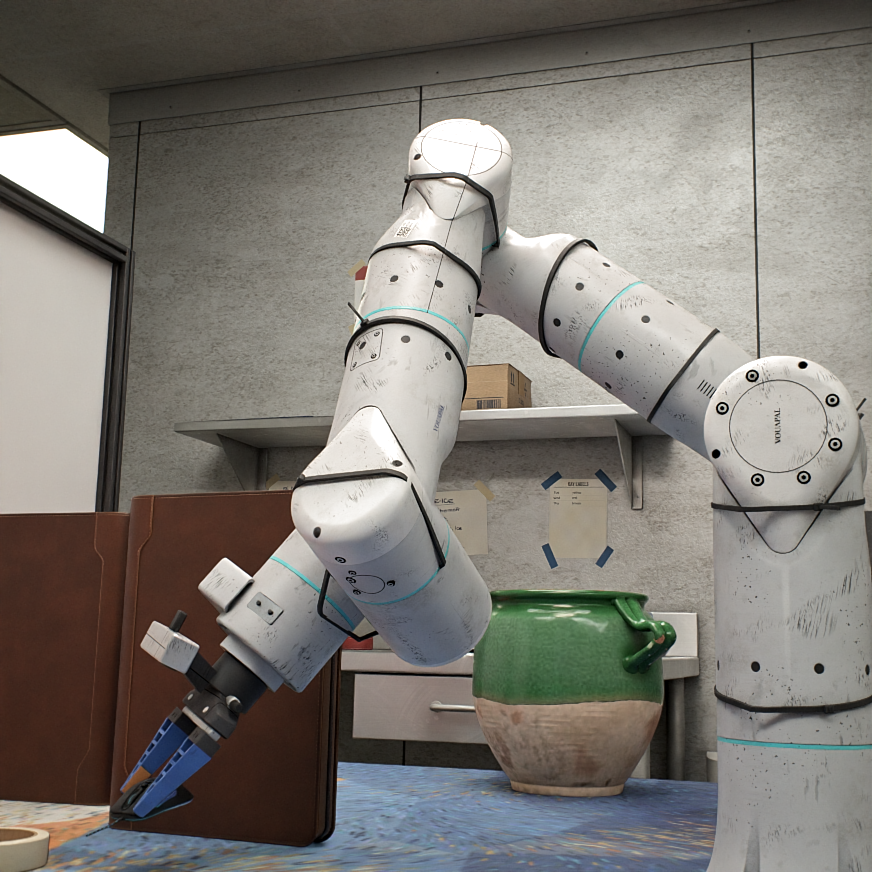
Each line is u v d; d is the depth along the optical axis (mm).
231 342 3296
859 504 966
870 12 2910
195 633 1240
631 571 2857
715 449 980
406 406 973
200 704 1032
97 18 3143
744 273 2897
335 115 3319
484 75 3196
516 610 1624
